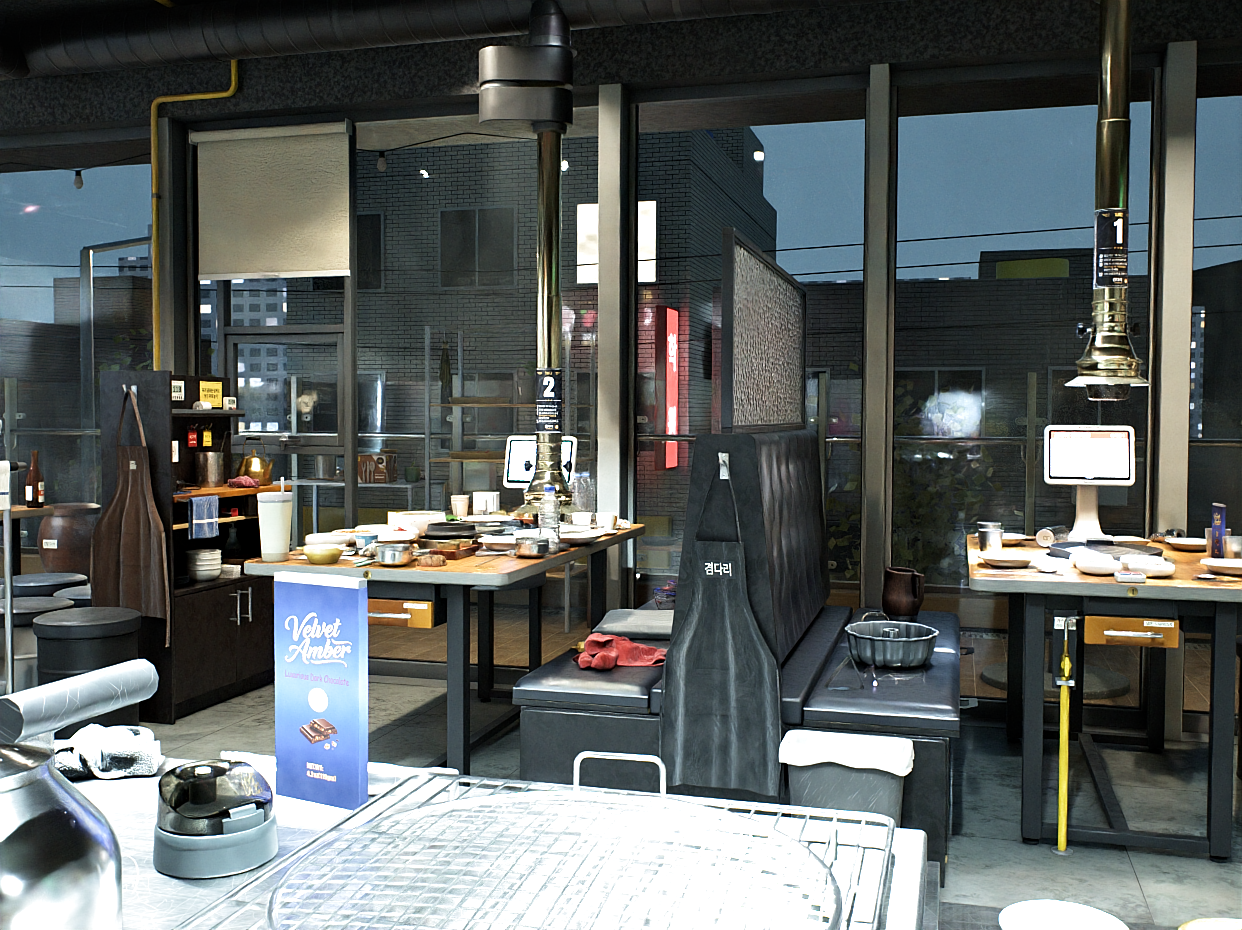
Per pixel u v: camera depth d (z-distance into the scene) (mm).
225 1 4612
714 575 2982
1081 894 2843
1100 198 3535
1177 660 4185
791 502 3643
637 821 833
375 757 3951
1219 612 3023
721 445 2987
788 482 3602
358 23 4422
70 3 4793
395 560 3270
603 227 4701
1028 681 3155
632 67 4645
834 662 3407
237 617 4669
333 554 3347
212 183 5229
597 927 660
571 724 3123
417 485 6514
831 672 3270
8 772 587
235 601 4720
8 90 5448
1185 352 4143
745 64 4524
